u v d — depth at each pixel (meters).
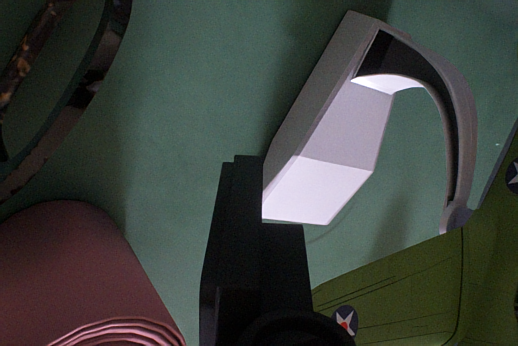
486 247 0.150
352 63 0.196
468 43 0.248
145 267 0.208
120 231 0.186
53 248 0.150
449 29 0.238
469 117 0.168
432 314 0.142
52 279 0.138
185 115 0.189
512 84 0.279
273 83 0.202
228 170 0.087
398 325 0.132
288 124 0.209
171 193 0.200
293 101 0.211
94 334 0.125
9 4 0.147
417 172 0.269
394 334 0.131
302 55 0.204
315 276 0.263
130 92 0.175
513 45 0.266
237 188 0.078
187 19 0.175
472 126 0.168
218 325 0.059
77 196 0.181
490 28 0.252
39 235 0.157
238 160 0.087
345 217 0.256
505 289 0.145
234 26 0.184
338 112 0.203
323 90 0.201
